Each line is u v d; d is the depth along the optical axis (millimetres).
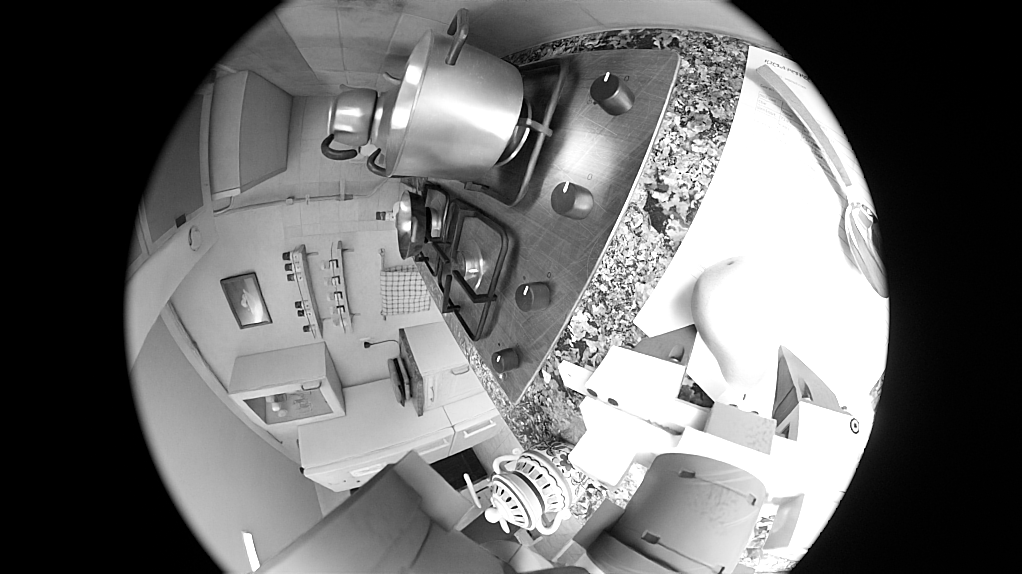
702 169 110
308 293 861
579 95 167
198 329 499
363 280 1126
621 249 187
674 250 147
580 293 226
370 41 167
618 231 185
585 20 103
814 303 56
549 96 197
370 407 1430
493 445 2532
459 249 431
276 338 933
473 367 475
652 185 148
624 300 193
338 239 902
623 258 187
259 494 735
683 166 121
